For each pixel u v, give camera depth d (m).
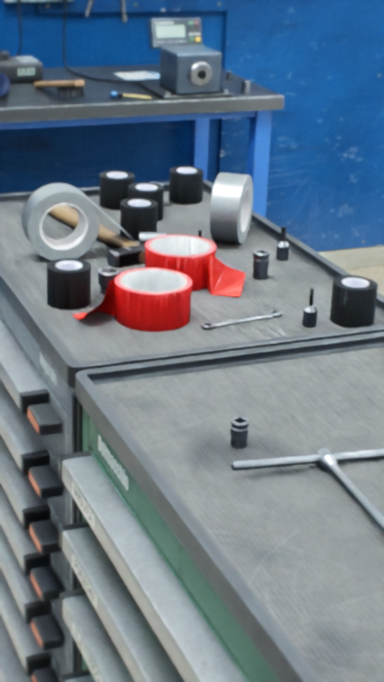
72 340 1.401
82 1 3.791
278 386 1.303
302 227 4.415
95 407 1.222
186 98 3.432
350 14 4.164
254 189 3.655
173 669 1.093
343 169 4.388
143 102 3.377
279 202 4.338
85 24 3.841
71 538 1.292
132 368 1.302
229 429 1.202
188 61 3.397
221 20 4.011
